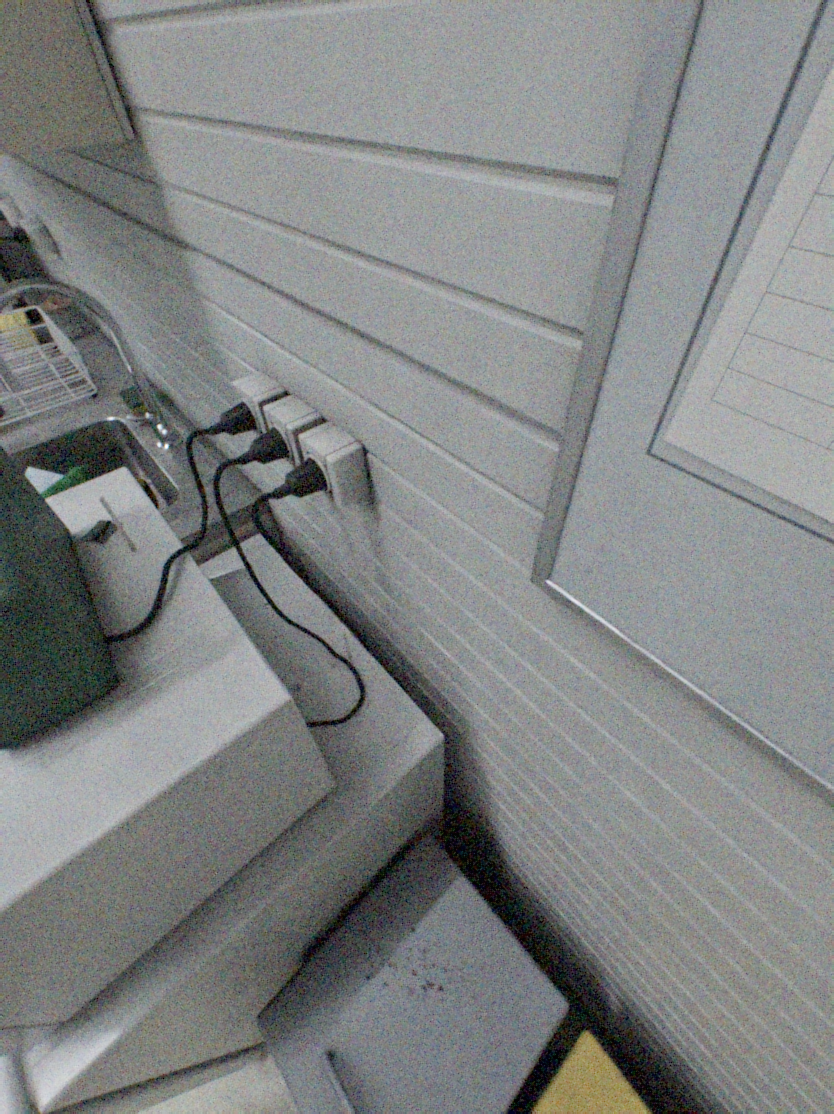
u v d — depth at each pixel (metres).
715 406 0.193
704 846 0.386
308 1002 0.714
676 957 0.539
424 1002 0.711
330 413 0.515
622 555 0.275
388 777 0.625
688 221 0.170
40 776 0.378
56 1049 0.460
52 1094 0.440
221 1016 0.658
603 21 0.172
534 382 0.279
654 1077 0.896
